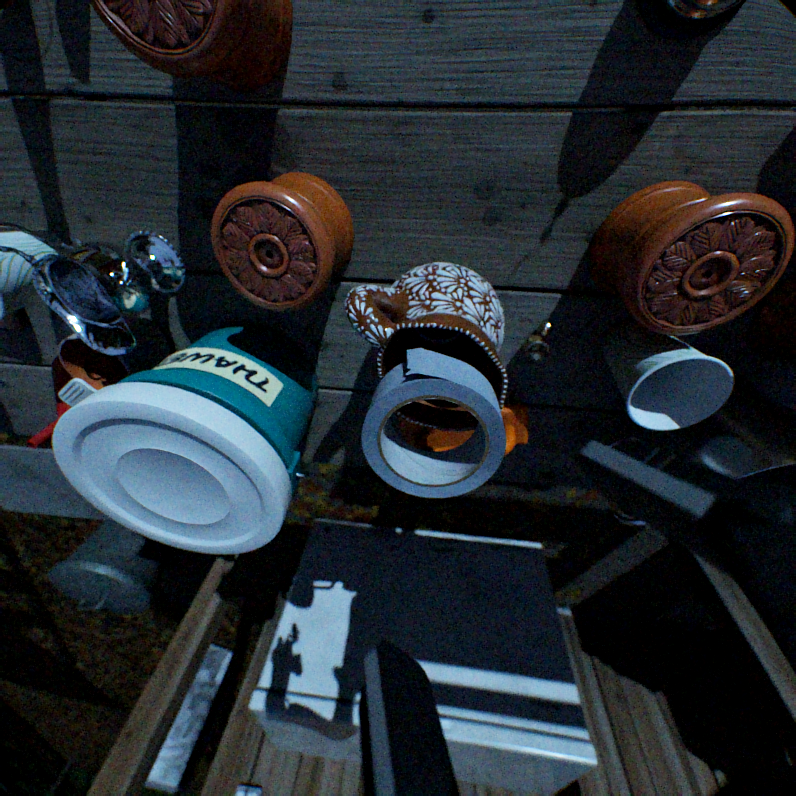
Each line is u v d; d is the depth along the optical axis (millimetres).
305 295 316
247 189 275
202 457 311
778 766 1721
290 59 303
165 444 307
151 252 402
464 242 369
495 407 260
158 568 1722
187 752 2859
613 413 470
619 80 289
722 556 73
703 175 318
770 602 54
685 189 313
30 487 2145
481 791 1656
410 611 1590
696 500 72
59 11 303
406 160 334
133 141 351
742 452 307
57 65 325
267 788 1653
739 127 298
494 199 344
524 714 1318
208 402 299
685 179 320
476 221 357
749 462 299
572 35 278
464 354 419
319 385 495
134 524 381
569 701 1352
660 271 275
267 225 286
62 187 383
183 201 377
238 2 222
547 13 273
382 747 82
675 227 259
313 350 464
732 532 63
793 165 308
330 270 308
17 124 355
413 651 1467
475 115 310
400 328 276
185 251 407
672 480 78
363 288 290
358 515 1961
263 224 286
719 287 275
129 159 360
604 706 1907
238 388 346
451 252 376
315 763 1716
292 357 438
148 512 372
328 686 1371
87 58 319
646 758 1759
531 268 376
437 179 340
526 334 419
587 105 301
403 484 301
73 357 430
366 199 356
